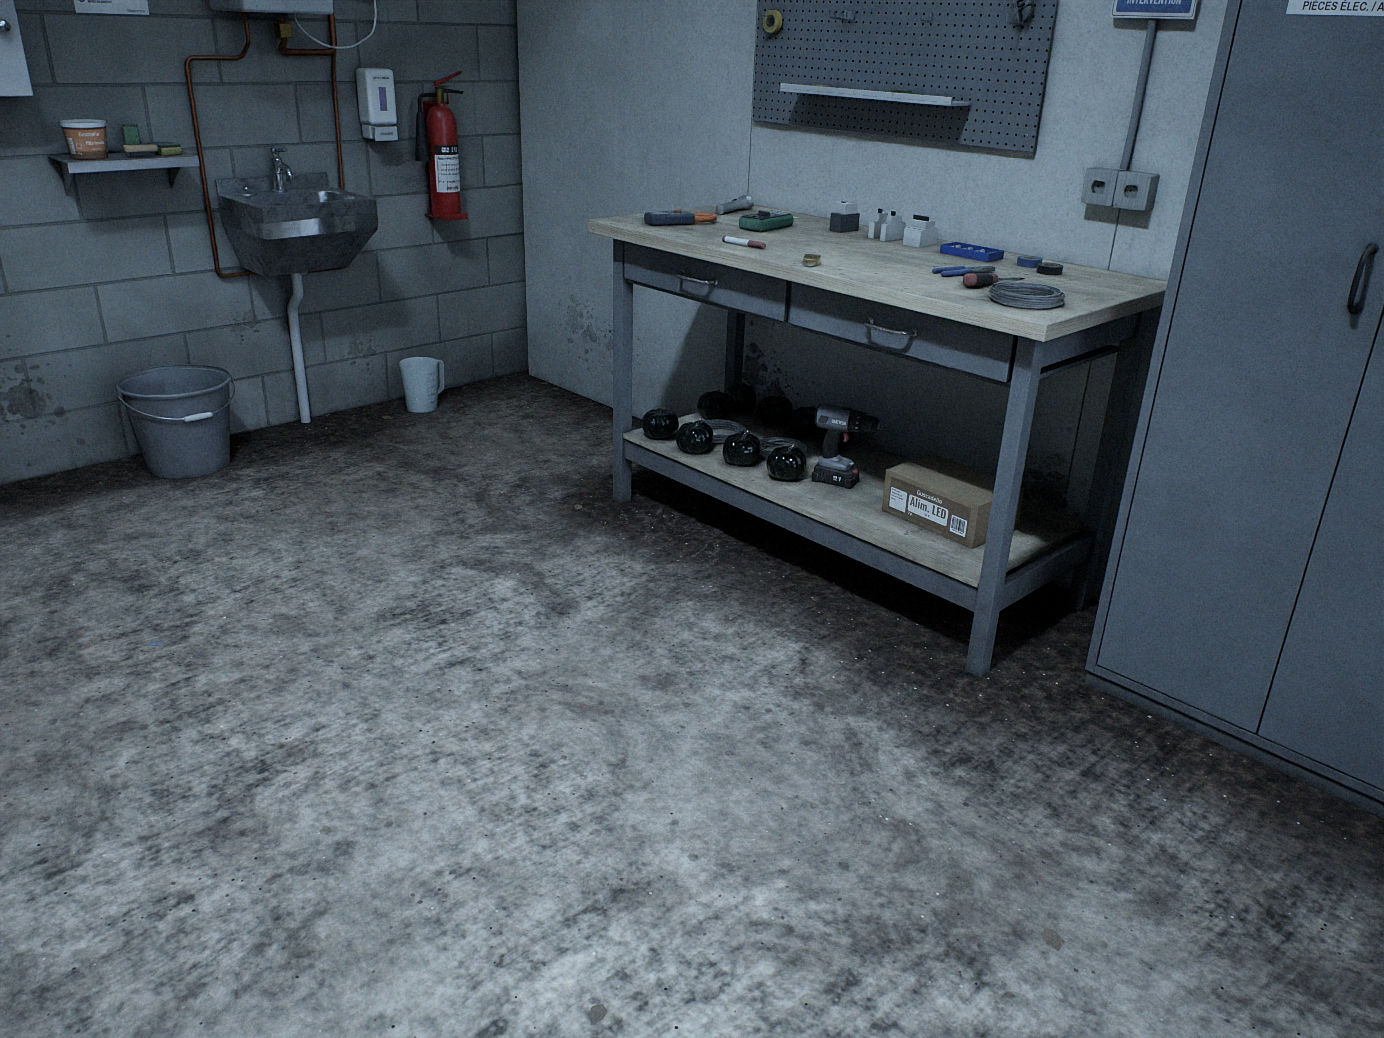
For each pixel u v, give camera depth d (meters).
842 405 3.515
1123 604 2.507
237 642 2.686
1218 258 2.153
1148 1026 1.732
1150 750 2.405
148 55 3.404
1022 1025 1.726
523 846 2.060
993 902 1.968
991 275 2.518
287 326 4.000
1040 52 2.709
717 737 2.395
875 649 2.758
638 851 2.058
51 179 3.330
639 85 3.797
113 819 2.090
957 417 3.205
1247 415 2.193
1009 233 2.926
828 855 2.066
